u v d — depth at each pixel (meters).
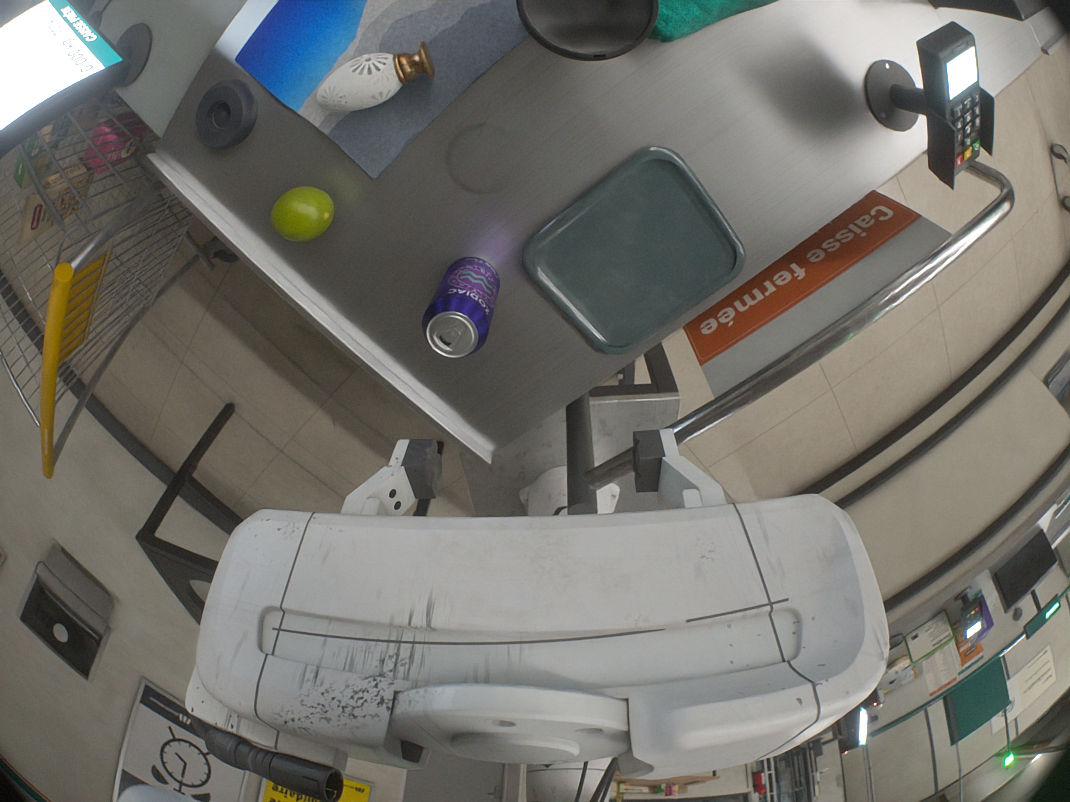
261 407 1.759
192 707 0.091
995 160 0.905
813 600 0.098
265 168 0.429
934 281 1.258
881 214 0.453
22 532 1.092
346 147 0.418
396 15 0.336
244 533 0.134
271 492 2.073
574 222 0.456
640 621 0.104
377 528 0.135
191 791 1.069
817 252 0.509
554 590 0.114
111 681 1.141
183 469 1.412
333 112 0.394
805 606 0.097
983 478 1.128
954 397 1.420
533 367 0.566
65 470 1.482
